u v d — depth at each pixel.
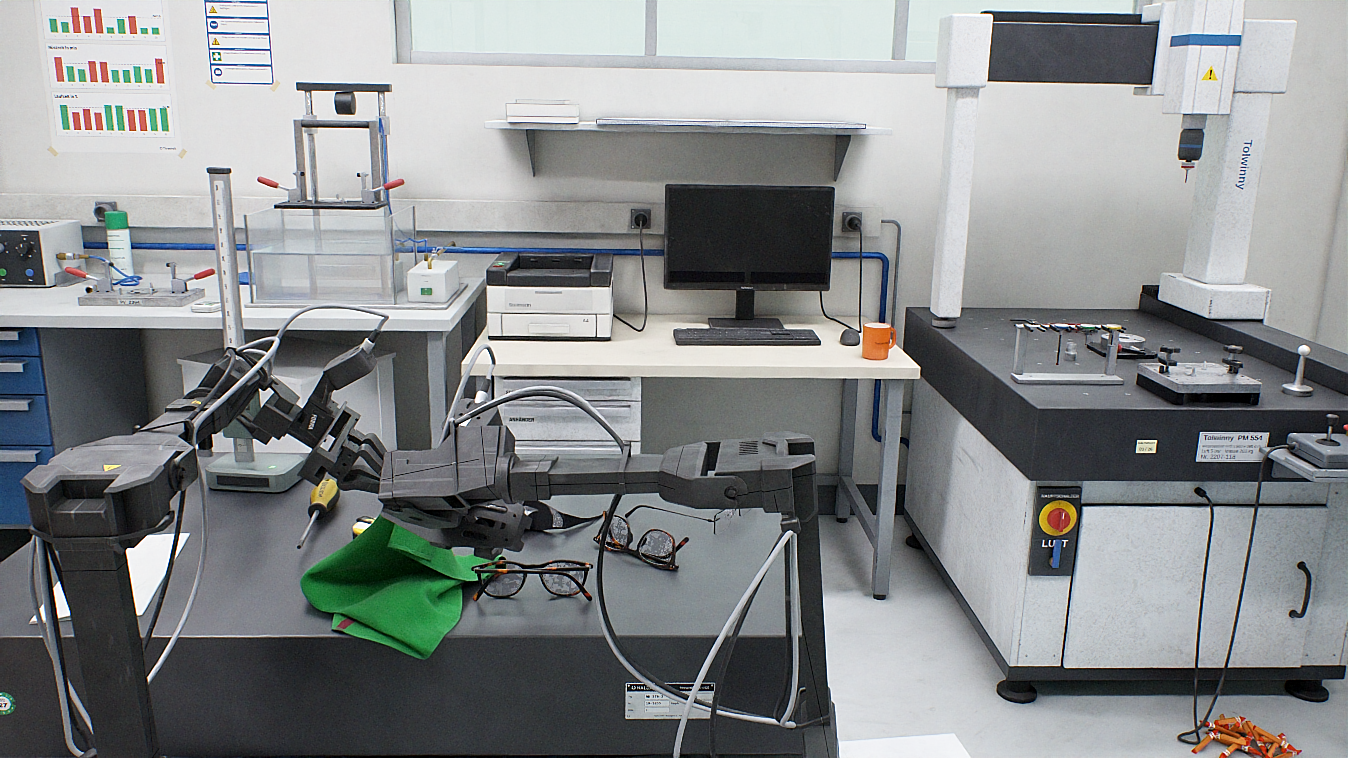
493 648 1.180
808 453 0.943
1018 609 2.622
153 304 3.046
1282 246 3.725
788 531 0.882
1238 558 2.589
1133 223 3.686
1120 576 2.590
